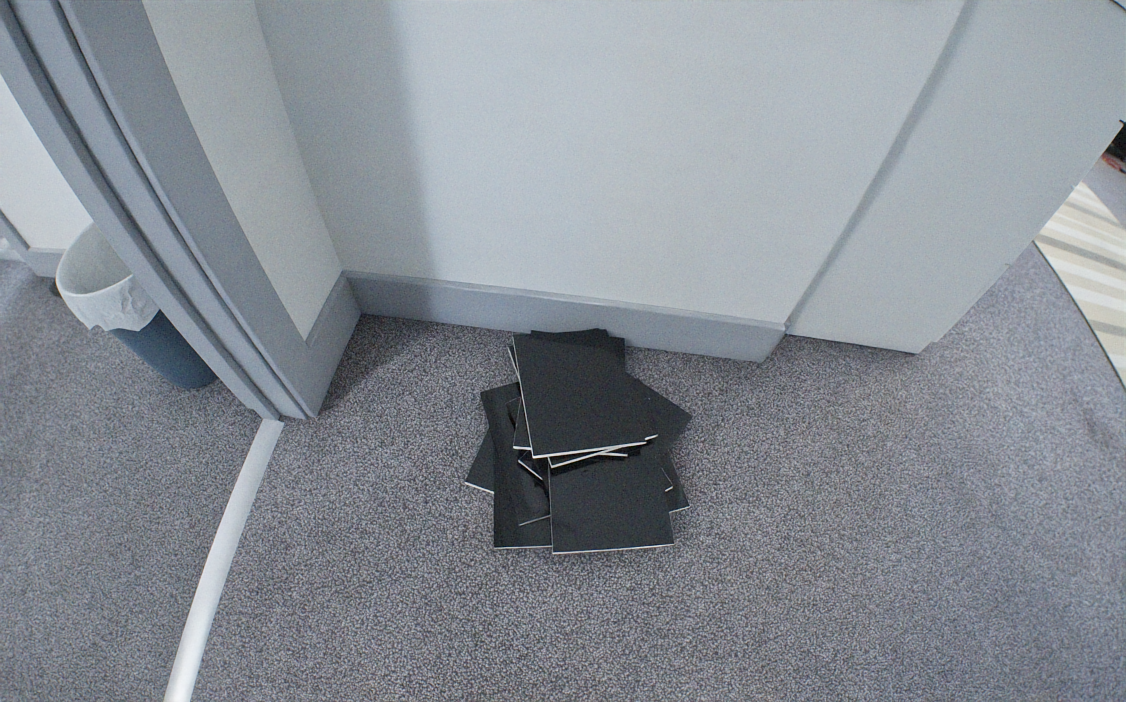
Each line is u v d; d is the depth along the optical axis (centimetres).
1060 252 112.4
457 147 52.5
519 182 55.9
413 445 65.2
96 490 54.8
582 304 70.7
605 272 66.8
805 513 61.7
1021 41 34.0
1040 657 45.8
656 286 67.9
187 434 62.5
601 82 44.4
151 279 39.7
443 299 73.3
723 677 48.6
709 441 68.2
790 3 34.7
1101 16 27.8
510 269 68.5
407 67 44.5
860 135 44.0
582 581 55.6
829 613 53.0
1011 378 78.9
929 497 63.1
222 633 46.8
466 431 67.1
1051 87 36.5
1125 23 27.0
